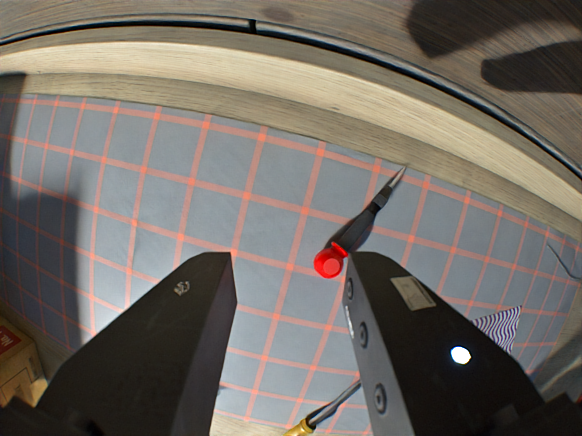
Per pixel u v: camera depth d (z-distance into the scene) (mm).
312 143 257
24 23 127
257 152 258
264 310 277
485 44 101
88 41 158
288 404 294
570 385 319
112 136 254
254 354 284
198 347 53
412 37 126
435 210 265
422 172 262
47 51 164
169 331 55
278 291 275
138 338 52
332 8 122
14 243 269
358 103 211
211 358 61
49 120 250
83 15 140
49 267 273
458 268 273
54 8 118
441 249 270
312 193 263
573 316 291
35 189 260
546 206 266
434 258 272
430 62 144
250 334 281
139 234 267
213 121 254
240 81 226
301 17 139
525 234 269
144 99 251
